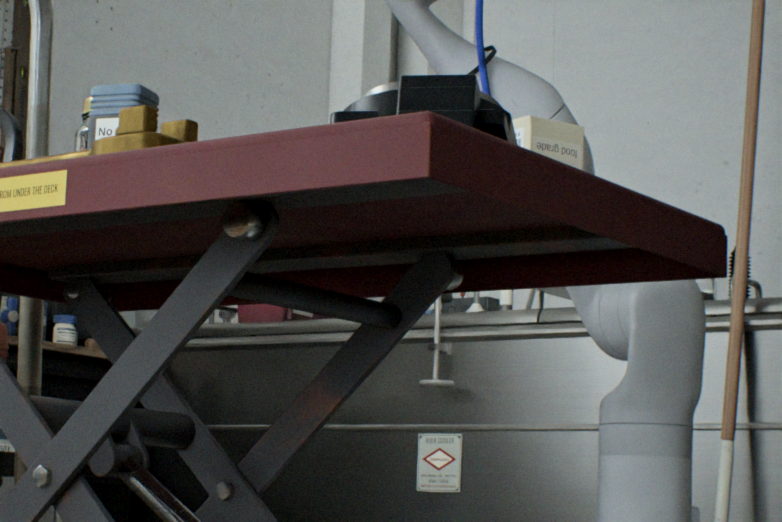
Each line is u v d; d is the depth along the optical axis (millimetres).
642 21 5691
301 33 5601
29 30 4564
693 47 5564
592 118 5758
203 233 1541
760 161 5369
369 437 3691
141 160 1272
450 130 1138
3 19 4564
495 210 1371
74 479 1425
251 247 1328
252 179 1205
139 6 5013
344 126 1162
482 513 3496
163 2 5094
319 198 1292
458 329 3605
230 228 1315
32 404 1475
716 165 5459
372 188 1246
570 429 3398
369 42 5669
